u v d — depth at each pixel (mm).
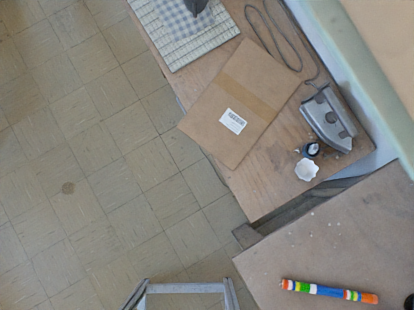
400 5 357
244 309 1717
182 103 1060
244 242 1259
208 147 1040
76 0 1910
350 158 1039
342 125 923
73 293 1728
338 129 991
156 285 1599
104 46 1878
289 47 1080
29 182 1793
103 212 1774
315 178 1032
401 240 913
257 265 906
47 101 1843
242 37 1085
